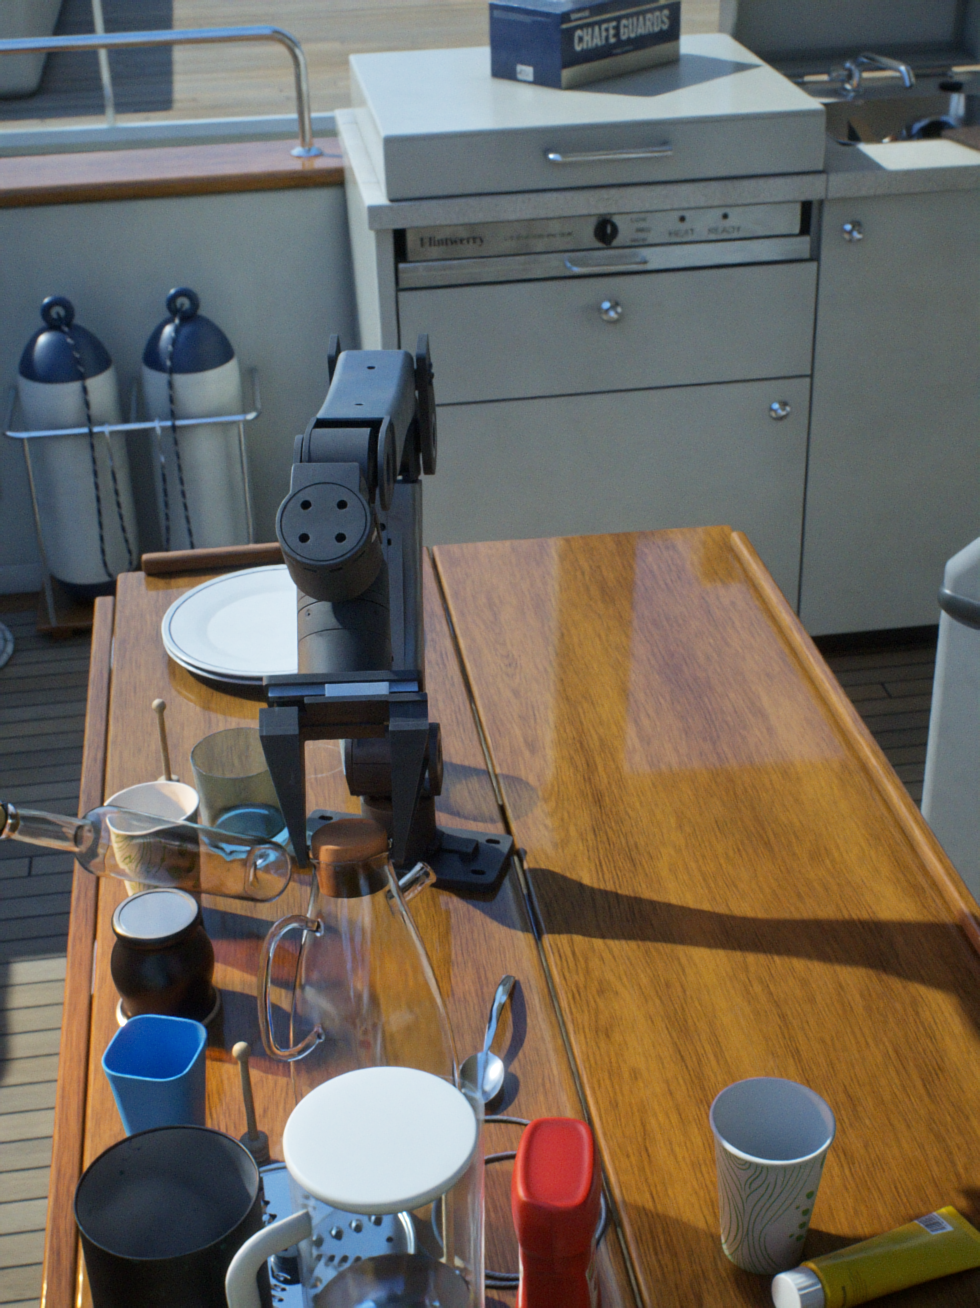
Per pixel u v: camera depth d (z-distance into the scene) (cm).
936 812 240.8
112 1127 136.1
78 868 169.4
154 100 544.4
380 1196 96.5
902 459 317.7
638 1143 133.4
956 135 304.8
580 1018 145.3
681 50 324.9
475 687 190.5
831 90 339.3
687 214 291.6
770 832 167.4
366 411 133.0
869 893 159.3
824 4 346.1
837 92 337.4
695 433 309.7
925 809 242.2
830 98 333.9
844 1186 129.6
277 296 351.8
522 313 295.4
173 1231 111.2
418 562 153.4
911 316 305.4
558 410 304.1
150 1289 100.0
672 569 213.8
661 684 190.7
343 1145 99.7
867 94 335.8
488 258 290.4
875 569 327.2
